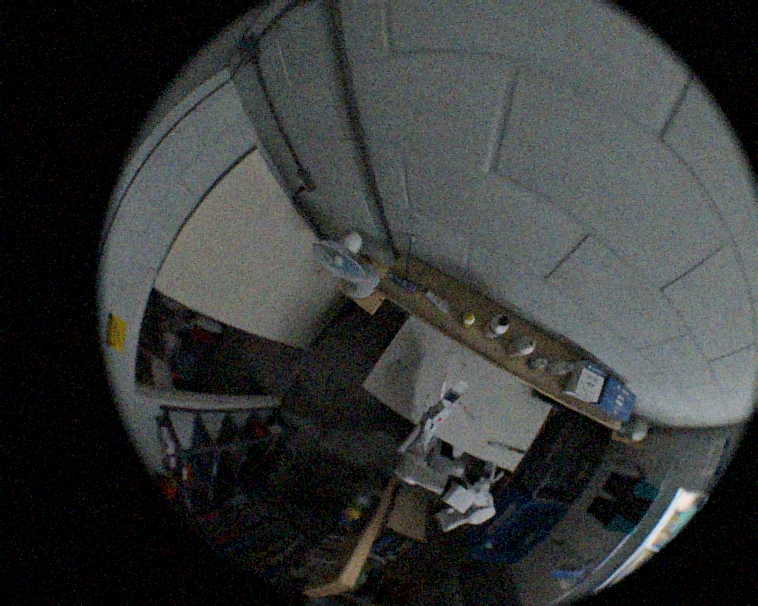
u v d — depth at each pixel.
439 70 0.165
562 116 0.148
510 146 0.235
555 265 0.386
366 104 0.267
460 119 0.234
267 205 0.769
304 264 1.288
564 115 0.145
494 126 0.219
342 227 0.966
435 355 1.274
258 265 0.929
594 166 0.176
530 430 1.054
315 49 0.129
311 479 1.416
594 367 0.517
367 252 1.087
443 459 0.965
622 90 0.062
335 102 0.278
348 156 0.447
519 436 1.043
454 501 0.492
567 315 0.493
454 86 0.184
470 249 0.533
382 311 2.320
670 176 0.092
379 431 1.785
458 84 0.178
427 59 0.150
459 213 0.437
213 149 0.340
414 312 0.681
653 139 0.080
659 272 0.198
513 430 1.063
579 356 0.610
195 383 1.441
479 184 0.336
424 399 1.162
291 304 1.385
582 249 0.303
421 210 0.505
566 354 0.616
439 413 0.941
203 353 1.895
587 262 0.316
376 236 0.823
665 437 0.468
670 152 0.070
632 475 0.516
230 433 0.842
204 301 0.629
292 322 1.504
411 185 0.439
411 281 0.726
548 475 0.977
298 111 0.329
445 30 0.094
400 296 0.703
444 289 0.714
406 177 0.424
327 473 1.494
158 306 0.967
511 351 0.582
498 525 0.843
